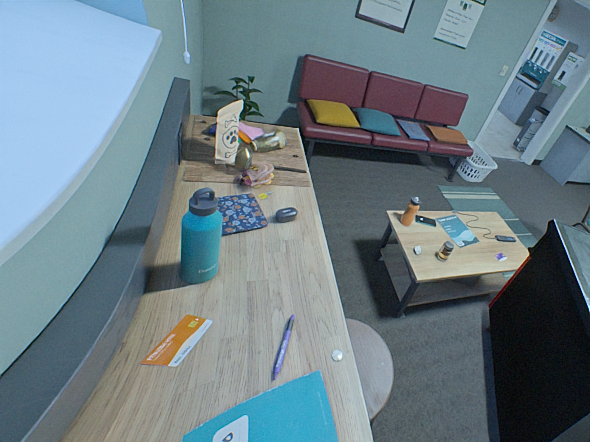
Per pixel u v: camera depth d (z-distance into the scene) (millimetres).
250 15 2503
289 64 2826
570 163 4702
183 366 641
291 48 2753
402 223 2068
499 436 1699
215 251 739
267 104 2968
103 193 594
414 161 3753
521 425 1454
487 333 2176
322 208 2559
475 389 1838
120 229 664
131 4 826
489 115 4067
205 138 1185
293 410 630
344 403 677
